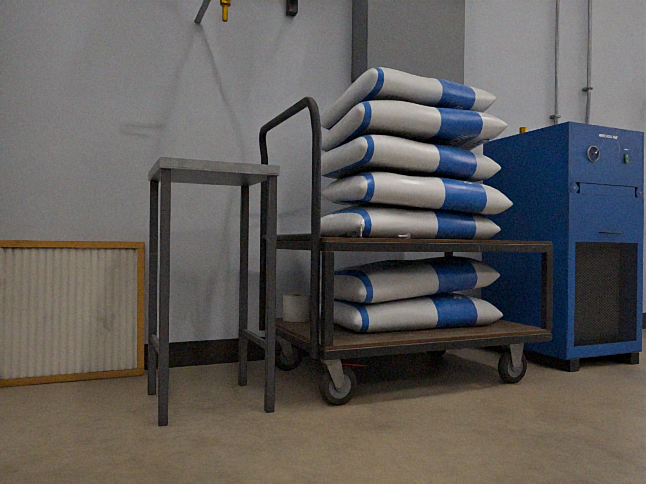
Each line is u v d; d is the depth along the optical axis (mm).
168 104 2044
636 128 3138
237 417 1479
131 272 1947
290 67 2247
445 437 1345
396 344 1611
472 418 1495
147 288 2016
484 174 1932
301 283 2273
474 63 2646
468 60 2630
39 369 1795
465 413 1539
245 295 1803
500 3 2711
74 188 1912
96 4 1938
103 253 1916
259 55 2191
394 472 1136
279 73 2227
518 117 2765
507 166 2356
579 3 2941
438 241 1671
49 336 1821
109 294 1907
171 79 2048
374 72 1732
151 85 2018
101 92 1947
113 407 1553
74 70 1910
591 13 2926
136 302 1943
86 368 1854
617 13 3066
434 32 2363
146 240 2014
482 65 2666
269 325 1519
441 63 2380
